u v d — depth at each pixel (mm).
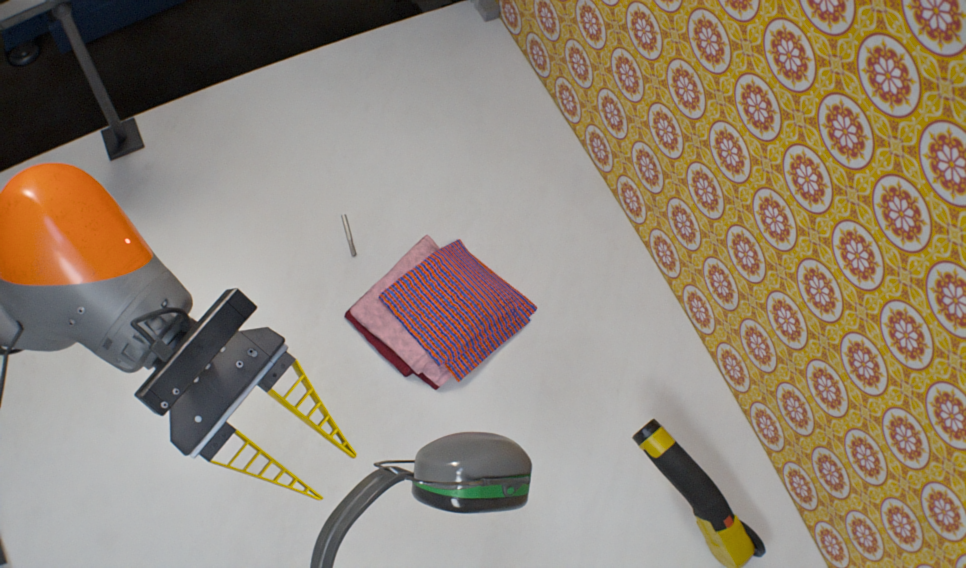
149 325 741
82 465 1161
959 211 700
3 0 2345
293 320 1264
